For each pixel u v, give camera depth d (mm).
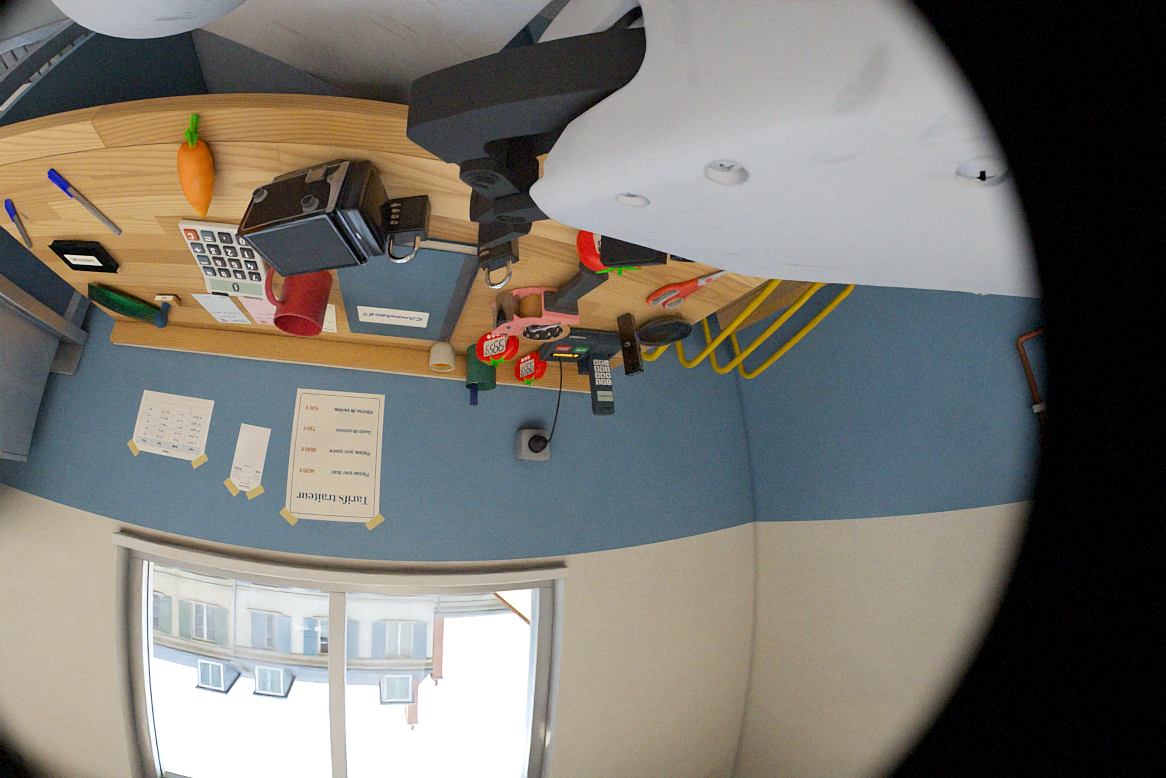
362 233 307
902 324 521
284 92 831
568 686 665
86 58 320
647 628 754
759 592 847
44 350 528
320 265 346
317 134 292
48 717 306
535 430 817
